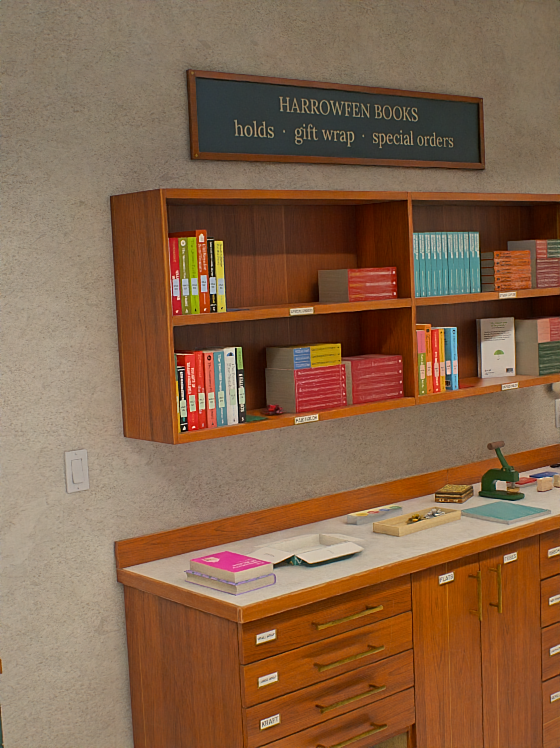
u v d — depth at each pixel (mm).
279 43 3574
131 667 3266
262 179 3551
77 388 3153
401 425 4002
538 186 4457
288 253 3619
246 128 3493
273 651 2915
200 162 3394
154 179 3290
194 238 3120
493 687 3507
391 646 3200
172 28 3309
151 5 3259
